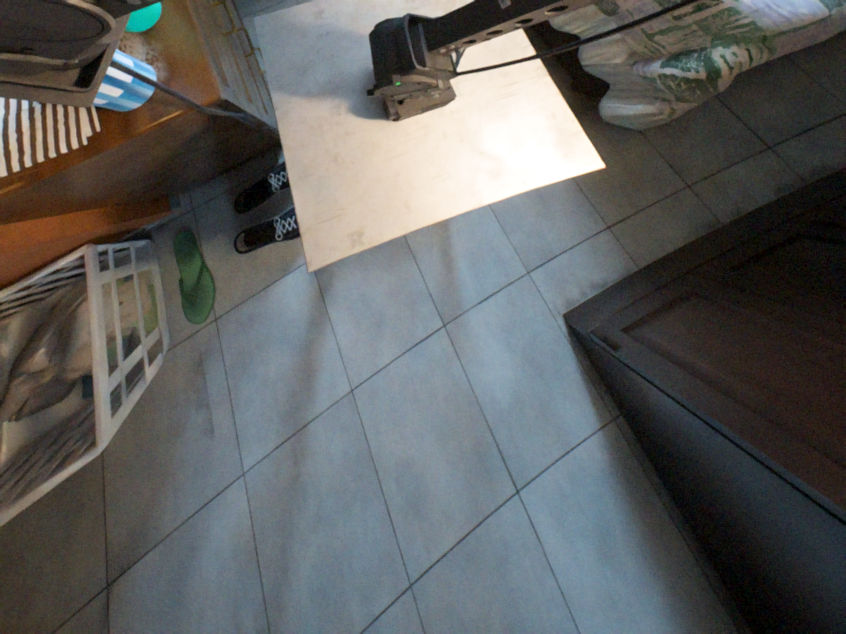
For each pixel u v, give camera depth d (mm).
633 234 1254
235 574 1003
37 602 1005
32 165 524
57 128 538
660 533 1029
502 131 530
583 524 1029
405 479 1049
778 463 660
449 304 1177
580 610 986
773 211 1240
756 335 867
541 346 1145
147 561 1015
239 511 1036
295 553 1011
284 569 1003
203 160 972
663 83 974
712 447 786
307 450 1068
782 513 701
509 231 1251
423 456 1063
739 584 936
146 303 1150
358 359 1131
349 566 1003
